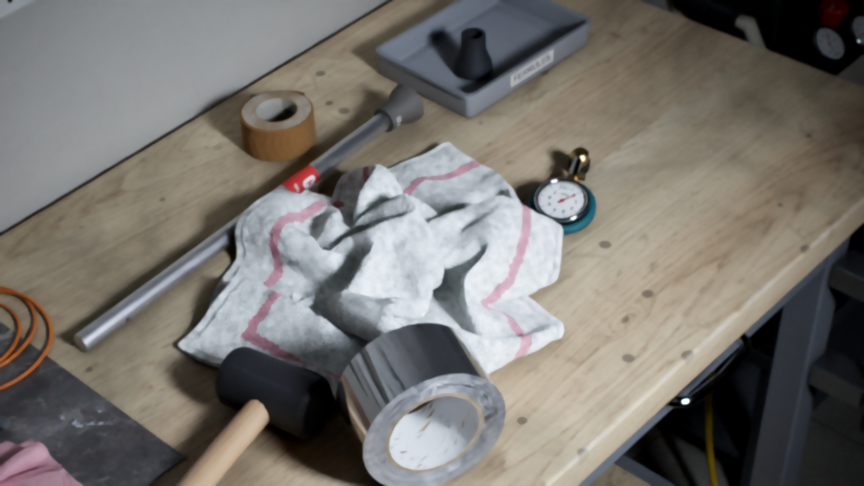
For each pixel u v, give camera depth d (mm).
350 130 1567
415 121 1572
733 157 1490
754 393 2381
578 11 1711
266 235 1383
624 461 2105
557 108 1572
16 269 1434
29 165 1479
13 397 1303
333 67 1658
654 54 1635
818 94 1560
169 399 1290
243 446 1209
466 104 1556
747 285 1350
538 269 1348
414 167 1498
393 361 1137
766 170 1471
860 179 1451
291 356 1311
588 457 1225
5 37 1386
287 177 1514
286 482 1211
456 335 1172
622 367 1283
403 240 1327
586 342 1309
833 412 2464
